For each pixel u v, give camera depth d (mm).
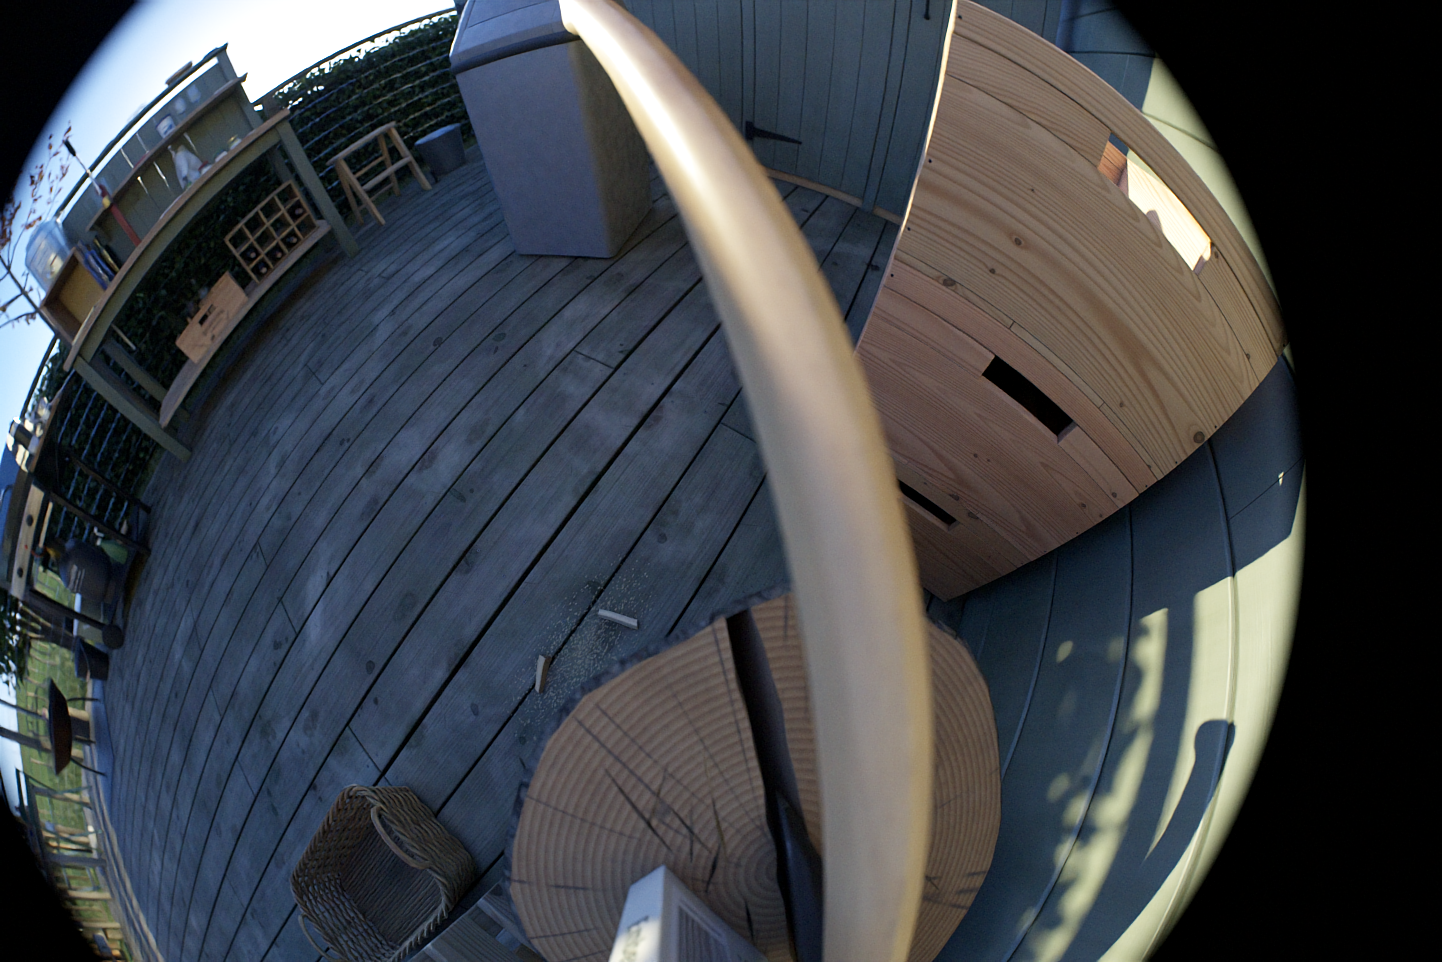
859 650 63
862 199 1014
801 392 69
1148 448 114
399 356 950
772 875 147
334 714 566
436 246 1229
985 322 205
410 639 618
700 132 75
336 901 386
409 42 1286
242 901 325
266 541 764
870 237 955
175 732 540
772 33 641
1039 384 195
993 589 437
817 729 80
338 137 1487
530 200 858
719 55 812
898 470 403
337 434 866
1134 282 70
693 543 629
